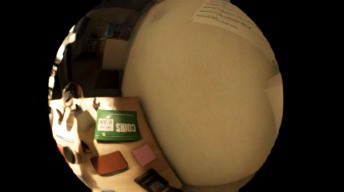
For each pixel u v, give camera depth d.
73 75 0.715
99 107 0.274
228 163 0.084
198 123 0.171
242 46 0.063
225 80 0.116
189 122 0.192
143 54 0.430
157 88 0.305
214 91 0.138
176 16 0.182
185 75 0.196
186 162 0.192
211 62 0.135
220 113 0.128
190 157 0.182
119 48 1.336
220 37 0.098
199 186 0.115
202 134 0.160
